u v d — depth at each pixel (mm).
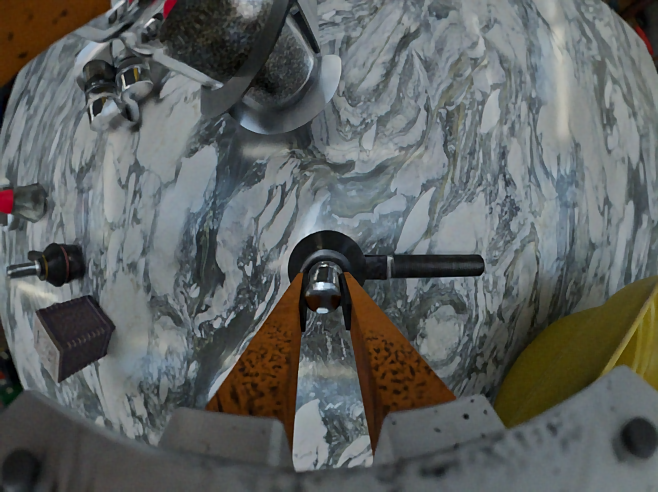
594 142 171
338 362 197
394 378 50
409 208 186
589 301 185
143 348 204
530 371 140
